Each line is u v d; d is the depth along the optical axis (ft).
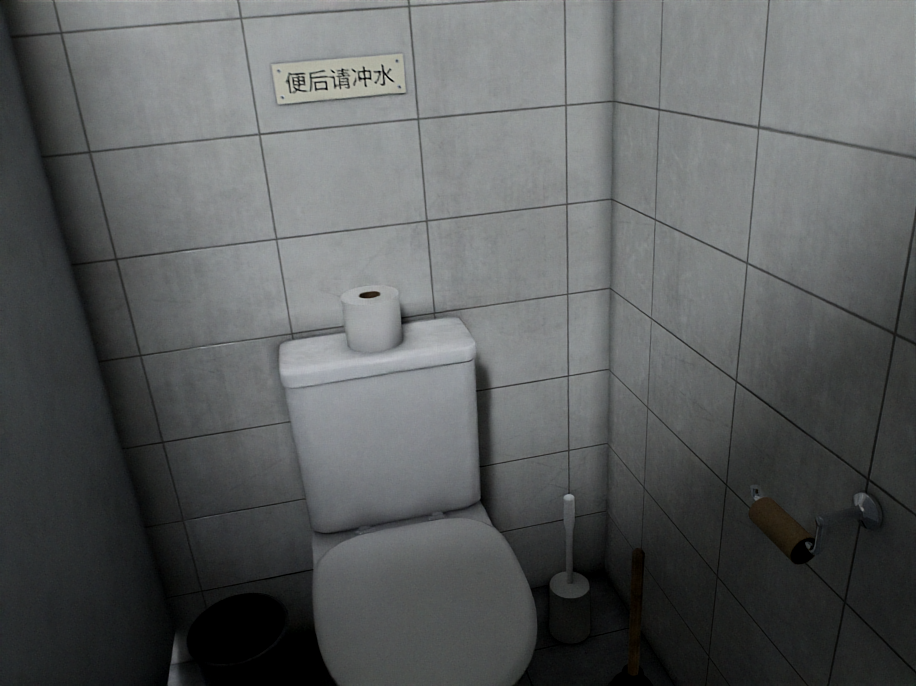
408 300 5.089
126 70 4.182
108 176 4.369
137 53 4.163
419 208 4.867
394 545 4.606
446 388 4.730
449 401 4.772
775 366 3.562
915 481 2.783
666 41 4.095
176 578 5.496
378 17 4.379
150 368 4.860
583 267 5.293
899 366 2.781
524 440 5.731
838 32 2.824
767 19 3.224
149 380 4.888
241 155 4.496
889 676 3.069
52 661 3.324
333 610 4.130
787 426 3.537
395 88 4.535
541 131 4.857
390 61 4.470
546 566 6.258
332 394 4.567
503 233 5.062
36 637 3.200
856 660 3.268
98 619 4.013
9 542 3.090
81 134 4.252
